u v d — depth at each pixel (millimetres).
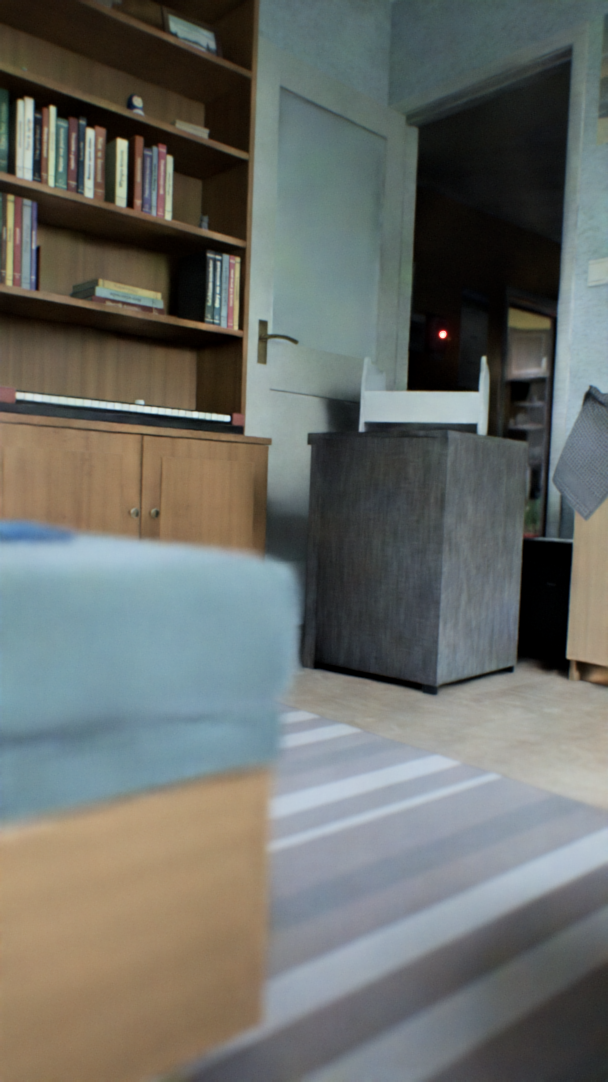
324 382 3132
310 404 3109
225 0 2663
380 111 3244
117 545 731
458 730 1803
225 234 2760
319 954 893
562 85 3325
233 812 661
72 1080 584
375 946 913
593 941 941
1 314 2441
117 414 2332
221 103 2769
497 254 5944
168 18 2556
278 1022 776
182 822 630
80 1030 585
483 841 1206
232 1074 705
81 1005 584
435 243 5506
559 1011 809
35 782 542
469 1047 751
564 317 2817
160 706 590
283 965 870
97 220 2459
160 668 584
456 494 2117
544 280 6342
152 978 622
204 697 614
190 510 2449
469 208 5708
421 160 4116
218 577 621
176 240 2627
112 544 741
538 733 1803
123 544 746
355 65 3292
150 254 2746
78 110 2353
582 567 2298
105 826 587
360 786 1415
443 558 2090
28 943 555
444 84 3185
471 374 5839
